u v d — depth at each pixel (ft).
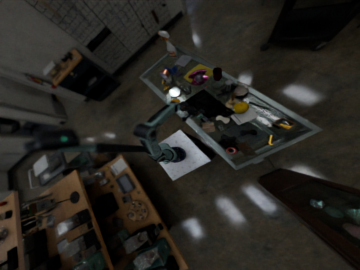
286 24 4.624
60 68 6.755
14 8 4.741
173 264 3.563
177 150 2.774
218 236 4.710
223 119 2.450
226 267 4.433
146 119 7.239
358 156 3.700
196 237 5.002
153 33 7.803
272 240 4.091
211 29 6.657
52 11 4.996
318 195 2.709
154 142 1.466
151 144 1.412
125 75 8.792
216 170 5.191
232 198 4.769
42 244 4.177
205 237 4.875
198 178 5.419
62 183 4.609
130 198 4.705
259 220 4.322
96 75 7.970
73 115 10.515
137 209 4.397
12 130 11.434
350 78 4.102
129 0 5.795
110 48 7.428
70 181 4.443
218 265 4.537
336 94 4.163
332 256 3.529
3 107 7.522
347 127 3.909
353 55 4.183
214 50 6.336
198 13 7.232
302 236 3.838
